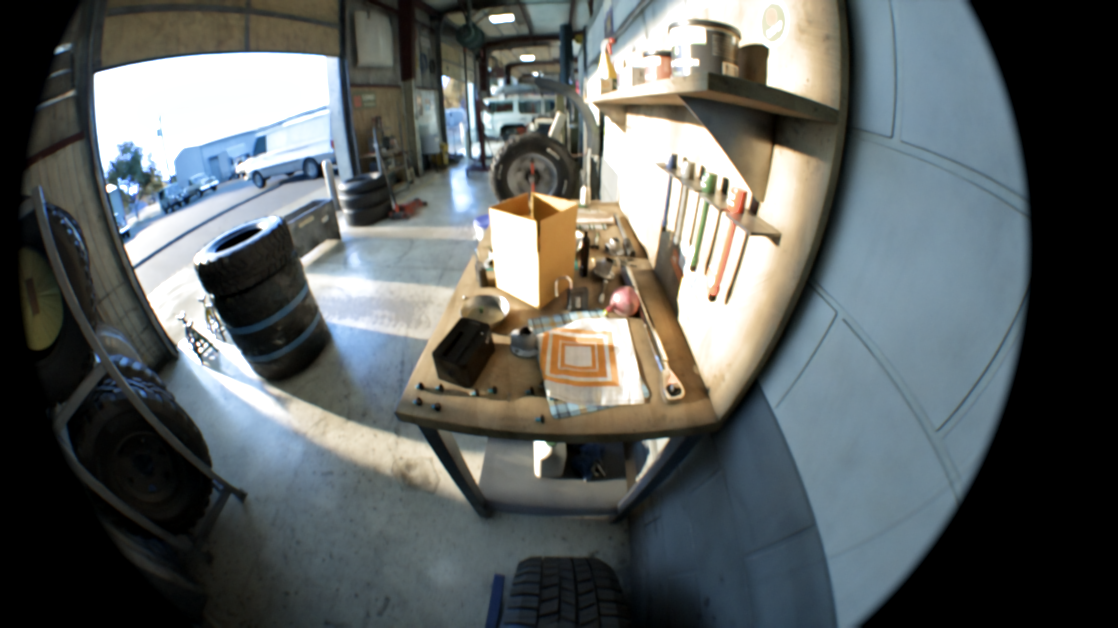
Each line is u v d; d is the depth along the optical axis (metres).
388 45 4.509
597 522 0.820
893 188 0.128
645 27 0.871
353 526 0.731
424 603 0.484
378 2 4.056
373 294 2.347
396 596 0.487
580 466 0.902
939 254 0.072
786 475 0.217
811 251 0.242
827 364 0.213
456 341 0.565
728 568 0.218
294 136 7.602
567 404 0.482
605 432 0.424
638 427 0.423
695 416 0.420
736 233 0.418
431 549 0.709
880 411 0.111
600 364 0.562
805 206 0.248
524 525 0.833
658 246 0.842
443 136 8.226
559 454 0.810
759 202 0.349
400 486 0.959
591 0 4.483
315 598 0.358
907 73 0.074
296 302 1.467
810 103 0.176
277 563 0.426
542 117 6.337
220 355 1.455
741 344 0.377
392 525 0.779
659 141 0.799
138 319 0.938
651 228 0.914
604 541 0.737
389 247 3.182
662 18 0.693
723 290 0.456
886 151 0.130
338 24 3.111
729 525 0.284
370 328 1.952
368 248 3.180
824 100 0.186
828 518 0.108
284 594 0.305
